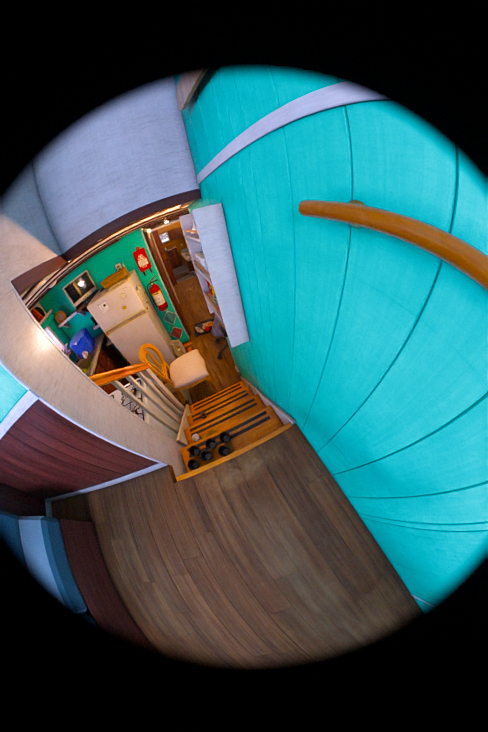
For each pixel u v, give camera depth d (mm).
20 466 263
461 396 119
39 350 276
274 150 165
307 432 788
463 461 112
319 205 152
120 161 263
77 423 365
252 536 568
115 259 1546
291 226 284
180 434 1230
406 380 212
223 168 318
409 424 225
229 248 613
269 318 627
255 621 226
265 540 549
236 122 141
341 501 607
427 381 173
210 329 3070
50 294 1221
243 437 1080
